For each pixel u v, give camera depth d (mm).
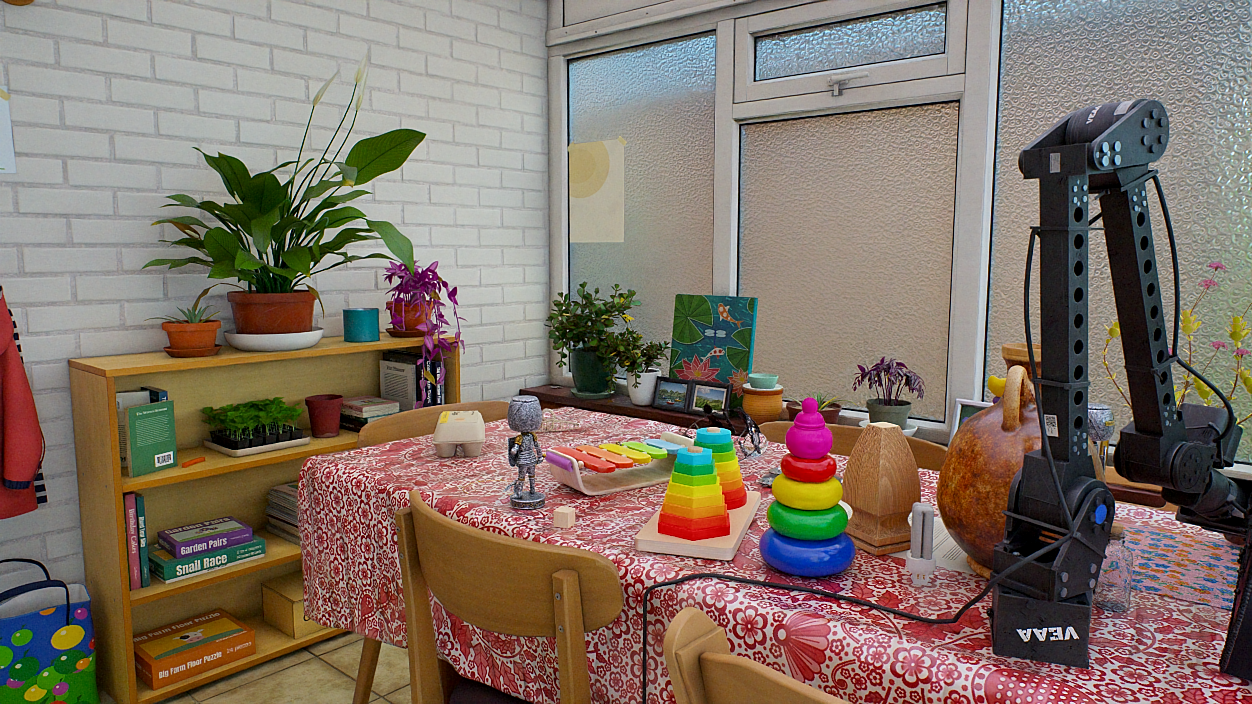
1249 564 769
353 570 1564
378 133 2813
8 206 2052
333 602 1613
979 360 2355
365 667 1898
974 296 2340
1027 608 857
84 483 2169
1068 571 845
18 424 1976
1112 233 902
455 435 1689
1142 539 1219
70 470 2198
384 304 2881
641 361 2951
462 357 3152
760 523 1293
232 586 2544
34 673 2005
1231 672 829
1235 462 1991
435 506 1386
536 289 3413
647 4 3021
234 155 2459
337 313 2750
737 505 1303
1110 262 918
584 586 1074
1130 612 975
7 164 2041
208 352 2232
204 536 2270
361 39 2739
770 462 1664
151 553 2251
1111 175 864
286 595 2459
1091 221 924
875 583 1061
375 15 2768
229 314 2483
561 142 3349
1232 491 1017
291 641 2427
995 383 1232
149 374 2321
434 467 1620
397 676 2300
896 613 967
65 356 2169
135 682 2087
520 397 1354
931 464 1656
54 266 2135
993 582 842
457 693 1368
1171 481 954
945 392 2439
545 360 3484
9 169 2045
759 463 1656
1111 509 866
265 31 2497
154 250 2313
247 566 2293
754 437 1629
